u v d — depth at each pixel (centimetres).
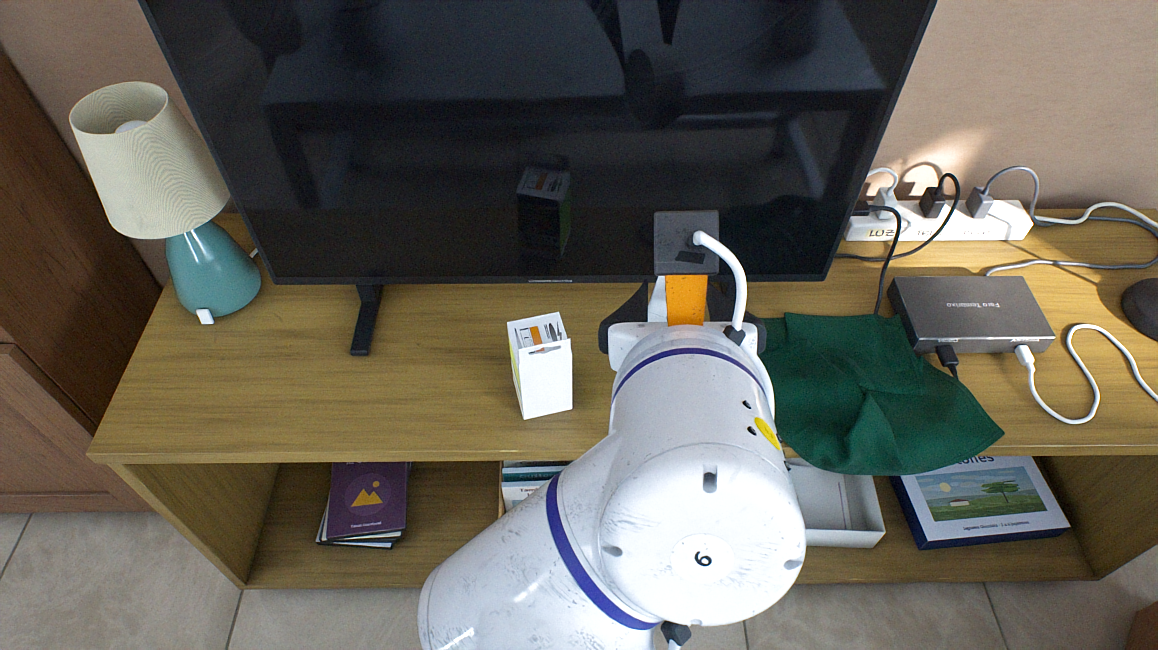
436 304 100.0
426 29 67.1
